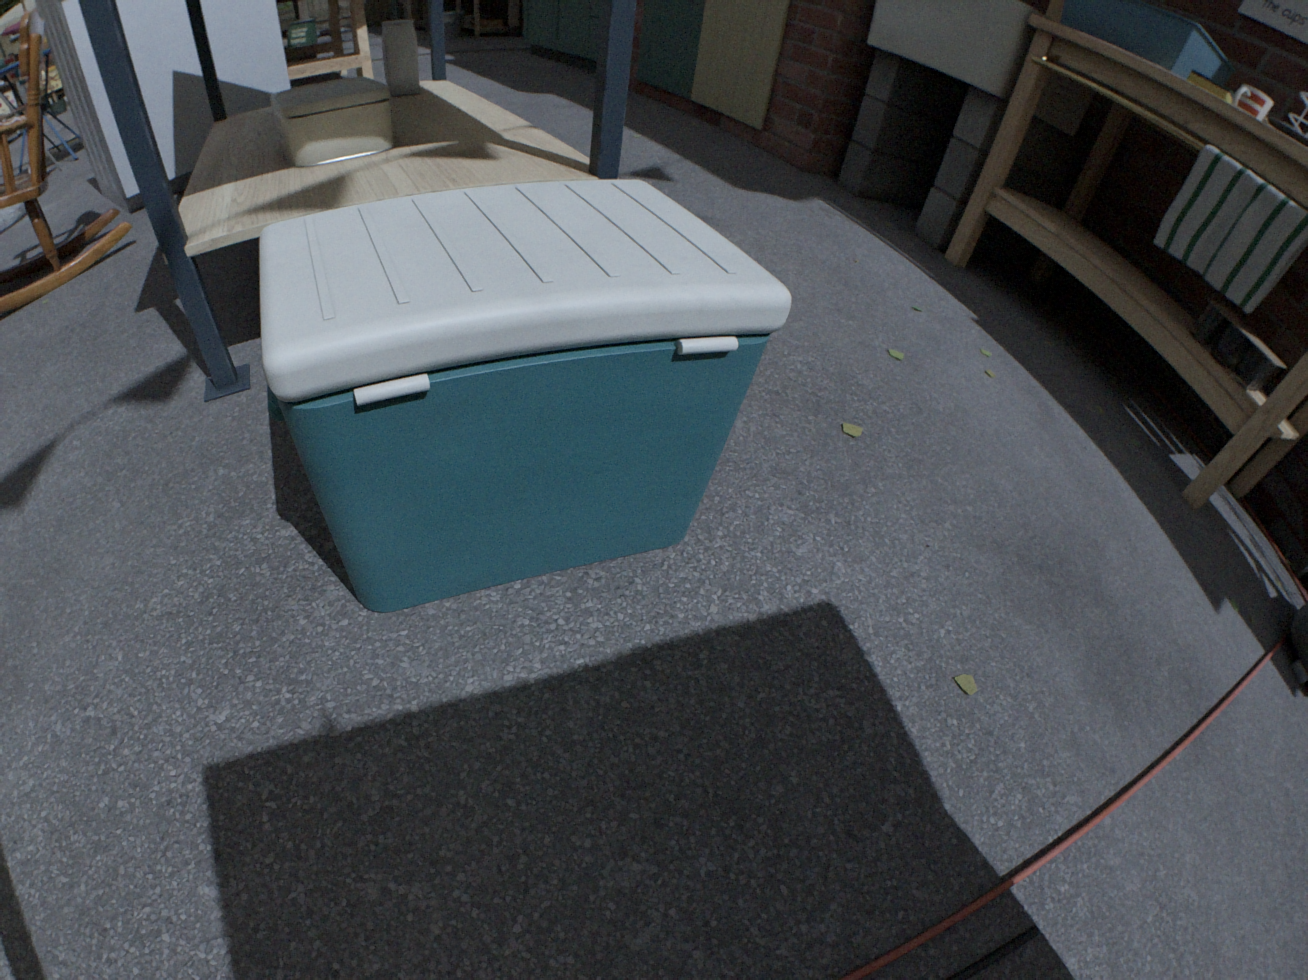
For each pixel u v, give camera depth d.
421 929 0.474
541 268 0.354
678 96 1.737
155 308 0.949
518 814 0.516
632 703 0.561
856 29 0.921
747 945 0.463
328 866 0.496
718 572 0.629
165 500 0.692
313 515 0.669
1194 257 0.480
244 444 0.733
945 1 0.607
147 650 0.592
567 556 0.603
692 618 0.603
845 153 1.353
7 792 0.520
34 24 0.519
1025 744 0.536
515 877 0.492
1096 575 0.651
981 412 0.807
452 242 0.381
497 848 0.503
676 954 0.462
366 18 4.773
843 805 0.514
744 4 1.128
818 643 0.590
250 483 0.698
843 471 0.710
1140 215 0.758
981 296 1.065
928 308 0.980
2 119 1.400
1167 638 0.605
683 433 0.477
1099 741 0.534
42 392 0.845
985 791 0.514
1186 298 0.759
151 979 0.448
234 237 0.595
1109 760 0.523
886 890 0.477
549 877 0.492
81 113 1.069
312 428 0.375
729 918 0.473
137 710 0.561
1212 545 0.716
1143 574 0.660
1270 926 0.397
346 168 0.689
